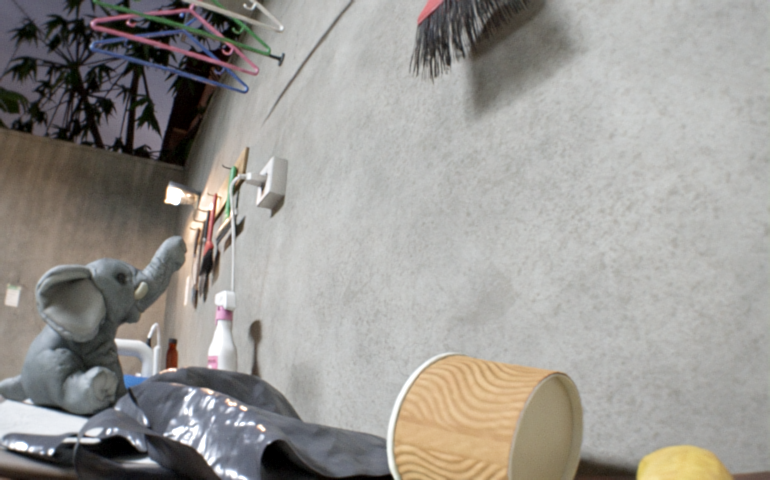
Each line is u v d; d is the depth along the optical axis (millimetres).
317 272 646
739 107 187
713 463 90
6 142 2504
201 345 1414
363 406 478
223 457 225
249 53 1718
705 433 178
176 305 2311
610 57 274
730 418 168
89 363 427
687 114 219
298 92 915
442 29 359
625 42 262
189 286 1894
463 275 380
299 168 802
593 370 254
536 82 337
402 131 510
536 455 173
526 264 321
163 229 3200
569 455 193
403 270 459
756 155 177
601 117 278
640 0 250
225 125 1806
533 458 171
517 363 310
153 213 3182
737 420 164
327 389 559
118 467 199
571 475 183
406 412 196
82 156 2908
